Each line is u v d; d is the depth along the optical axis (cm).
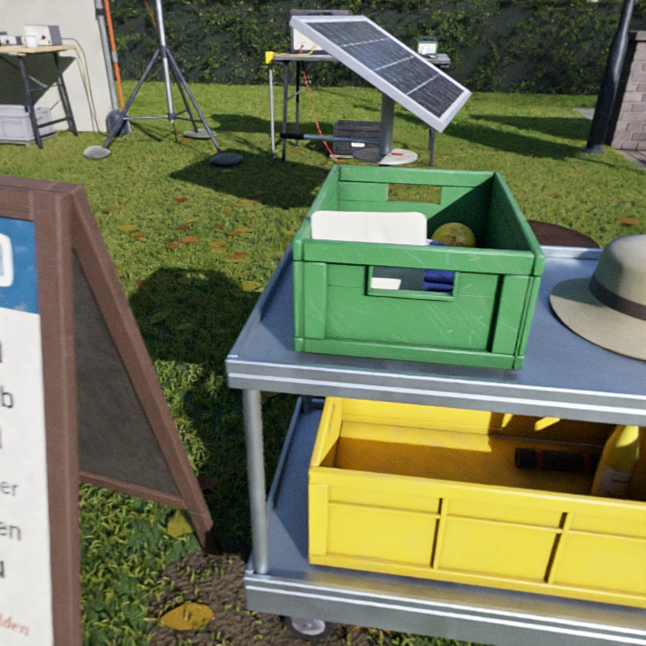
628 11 430.0
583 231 301.6
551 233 169.5
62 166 412.3
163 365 184.7
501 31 790.4
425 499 86.8
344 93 798.1
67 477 69.7
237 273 246.3
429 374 70.1
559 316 87.0
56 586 74.5
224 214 327.4
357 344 74.3
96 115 520.1
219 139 509.2
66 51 496.9
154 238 288.9
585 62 805.5
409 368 74.8
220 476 142.6
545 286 98.2
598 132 469.6
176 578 116.9
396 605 90.2
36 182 65.0
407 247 67.2
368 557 94.6
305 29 201.6
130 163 419.9
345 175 102.8
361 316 73.4
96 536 126.1
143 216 322.0
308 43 417.6
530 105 720.3
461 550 90.9
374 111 671.1
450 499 86.1
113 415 95.4
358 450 120.4
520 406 69.4
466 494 83.9
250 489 84.6
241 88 840.9
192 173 402.1
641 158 469.6
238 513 132.2
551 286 98.2
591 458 113.7
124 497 136.2
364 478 85.2
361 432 125.6
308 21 209.6
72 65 501.7
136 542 124.7
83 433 103.3
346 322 74.1
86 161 425.1
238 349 74.7
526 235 71.4
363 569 94.7
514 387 68.3
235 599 112.8
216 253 268.7
